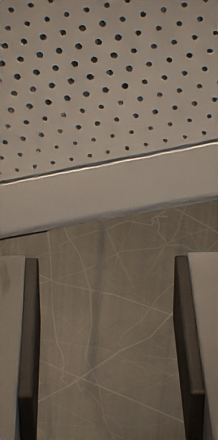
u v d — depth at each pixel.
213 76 0.253
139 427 0.357
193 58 0.251
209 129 0.261
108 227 0.315
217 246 0.314
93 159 0.269
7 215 0.282
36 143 0.269
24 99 0.263
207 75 0.253
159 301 0.327
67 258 0.323
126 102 0.260
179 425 0.354
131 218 0.312
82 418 0.358
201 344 0.175
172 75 0.254
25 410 0.169
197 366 0.173
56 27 0.251
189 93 0.256
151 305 0.328
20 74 0.259
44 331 0.339
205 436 0.169
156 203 0.274
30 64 0.257
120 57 0.253
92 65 0.255
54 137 0.267
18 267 0.191
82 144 0.267
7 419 0.162
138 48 0.251
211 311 0.182
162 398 0.349
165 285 0.324
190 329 0.179
